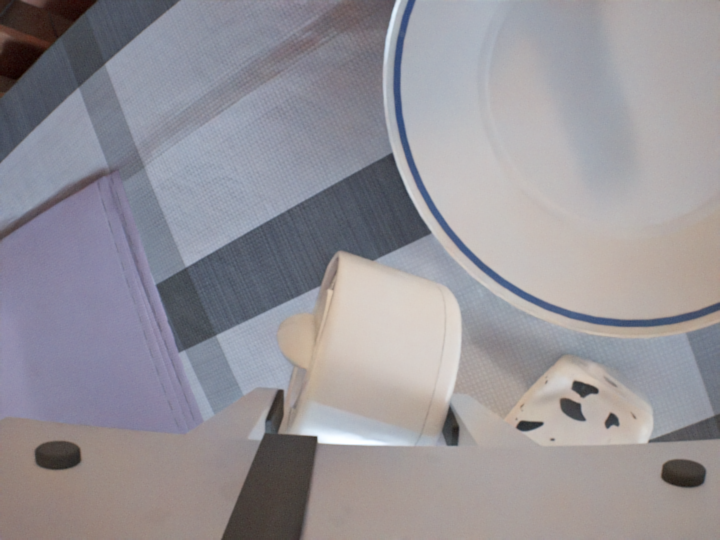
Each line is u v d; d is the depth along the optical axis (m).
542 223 0.265
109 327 0.380
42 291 0.401
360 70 0.293
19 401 0.420
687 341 0.255
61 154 0.379
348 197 0.306
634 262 0.251
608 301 0.254
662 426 0.265
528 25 0.254
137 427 0.385
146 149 0.350
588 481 0.078
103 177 0.363
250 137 0.322
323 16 0.296
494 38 0.260
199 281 0.350
